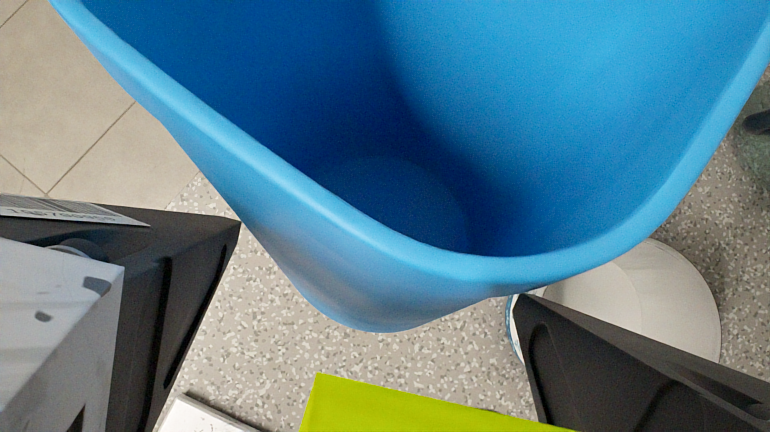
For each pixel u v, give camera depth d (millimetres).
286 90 109
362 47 115
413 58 118
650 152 53
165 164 1267
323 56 112
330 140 138
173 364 80
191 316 85
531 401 387
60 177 1246
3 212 58
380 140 145
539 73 100
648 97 71
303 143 129
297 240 61
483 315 388
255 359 373
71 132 1254
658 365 72
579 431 82
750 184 411
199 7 77
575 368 86
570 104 95
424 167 148
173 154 1270
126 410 57
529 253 72
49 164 1245
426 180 148
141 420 69
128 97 1270
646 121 65
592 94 89
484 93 114
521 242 88
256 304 375
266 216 61
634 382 72
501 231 118
